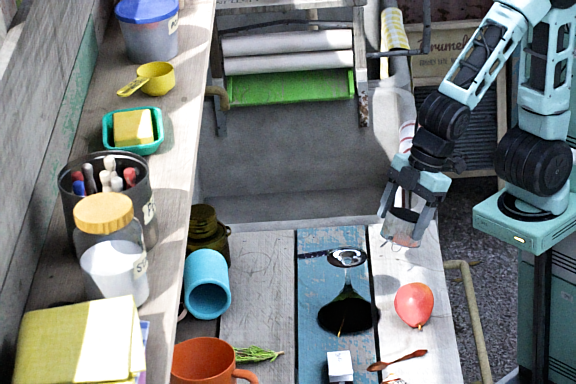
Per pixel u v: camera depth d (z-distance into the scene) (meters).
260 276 2.612
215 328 2.481
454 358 2.348
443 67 4.006
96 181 1.803
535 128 2.615
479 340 2.513
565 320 3.006
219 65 3.220
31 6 1.828
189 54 2.278
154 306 1.651
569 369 3.065
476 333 2.534
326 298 2.531
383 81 3.299
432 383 2.294
